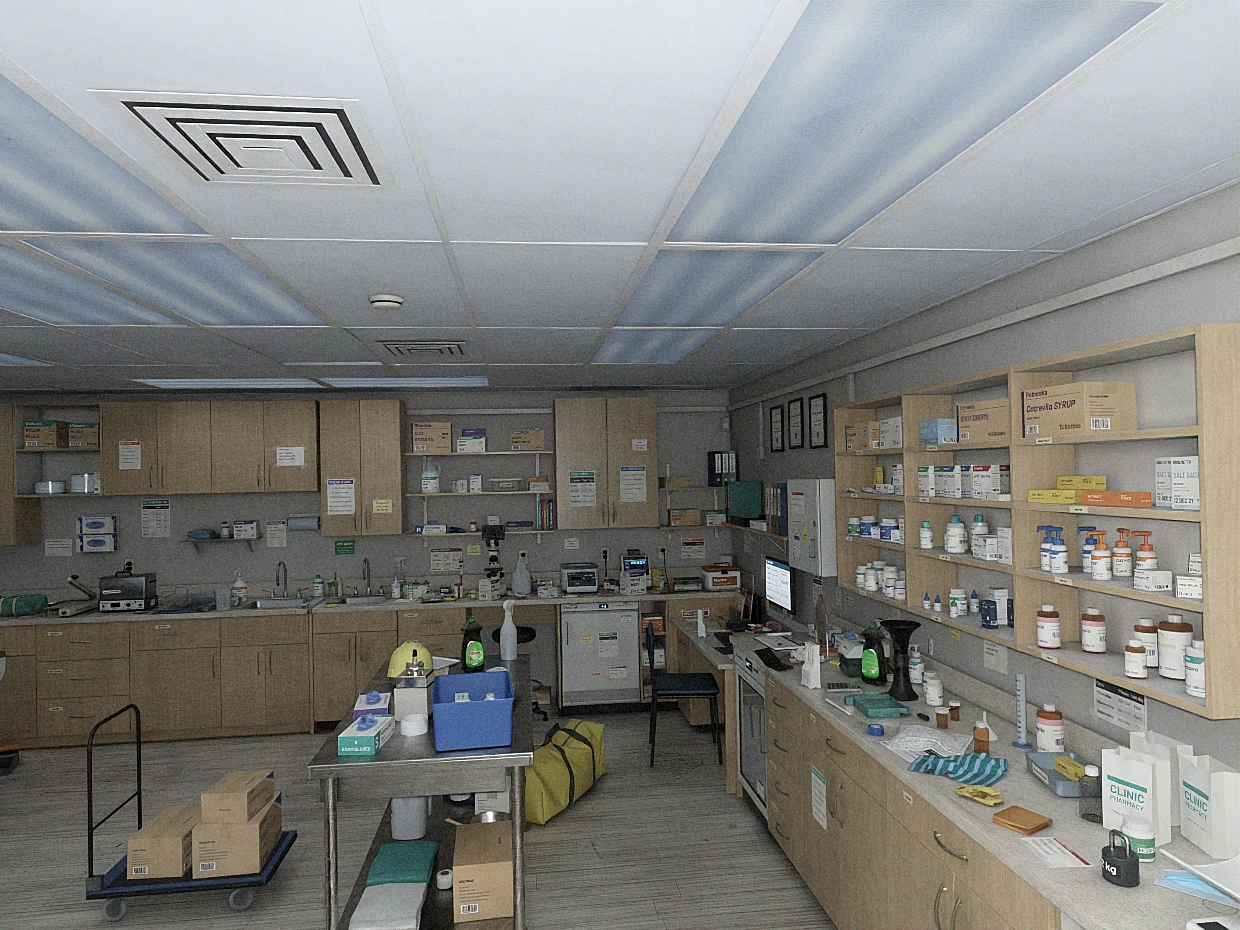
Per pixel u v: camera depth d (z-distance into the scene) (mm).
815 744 3186
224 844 3352
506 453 6233
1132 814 1946
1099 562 2195
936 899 2201
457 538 6423
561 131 1599
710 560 6676
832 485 4014
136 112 1455
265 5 1142
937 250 2489
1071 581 2235
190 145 1581
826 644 4096
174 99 1398
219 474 5892
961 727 2805
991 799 2159
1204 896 1683
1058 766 2372
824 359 4594
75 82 1350
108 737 5551
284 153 1599
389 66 1308
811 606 4877
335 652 5698
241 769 5012
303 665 5670
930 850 2286
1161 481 2086
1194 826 1918
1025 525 2492
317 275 2686
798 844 3410
